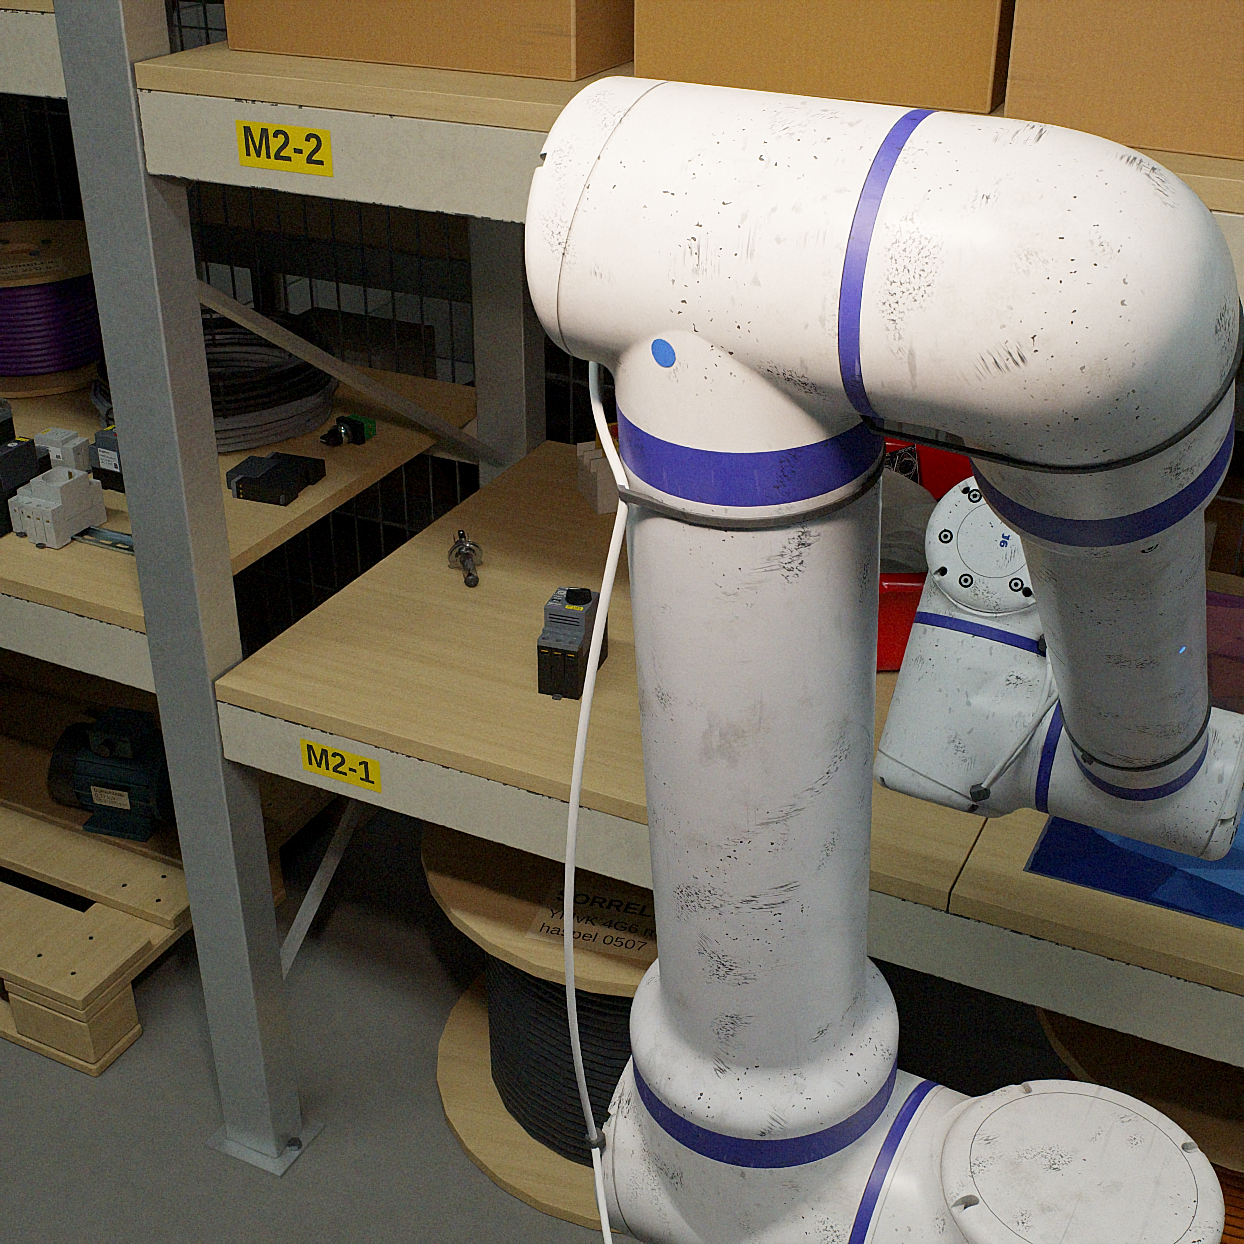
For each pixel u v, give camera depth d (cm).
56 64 148.8
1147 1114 95.4
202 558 169.8
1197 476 65.8
